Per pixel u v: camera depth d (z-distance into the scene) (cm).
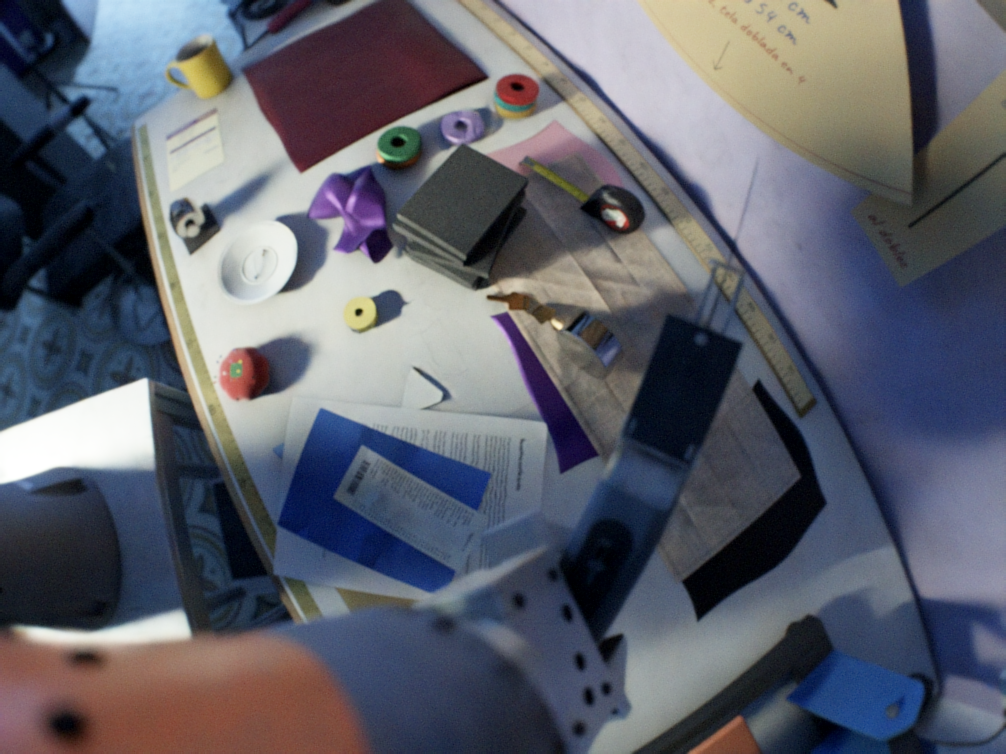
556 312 53.5
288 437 49.3
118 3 215.1
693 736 37.5
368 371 51.9
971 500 32.3
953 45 17.0
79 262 98.9
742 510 47.6
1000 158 16.8
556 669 14.3
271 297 54.2
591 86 65.4
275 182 58.6
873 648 41.9
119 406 48.0
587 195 56.7
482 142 59.9
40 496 36.8
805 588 45.0
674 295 54.2
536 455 49.2
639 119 60.4
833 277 43.4
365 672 7.9
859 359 44.6
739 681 40.4
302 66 64.4
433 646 9.7
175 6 203.3
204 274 55.1
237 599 106.3
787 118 32.0
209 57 56.6
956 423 32.7
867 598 44.0
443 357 52.3
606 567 19.9
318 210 56.4
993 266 23.1
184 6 202.1
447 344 52.7
